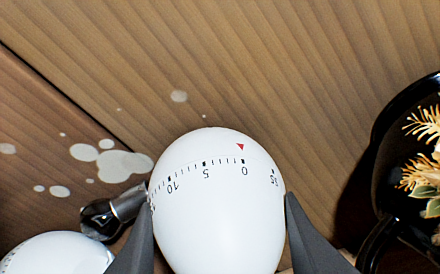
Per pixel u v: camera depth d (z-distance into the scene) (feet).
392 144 0.846
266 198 0.780
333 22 0.786
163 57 0.784
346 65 0.852
